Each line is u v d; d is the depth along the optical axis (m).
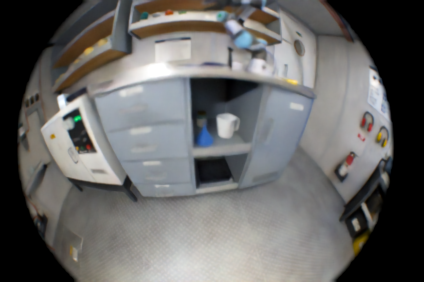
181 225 0.648
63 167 0.405
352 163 0.426
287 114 0.491
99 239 0.356
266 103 0.443
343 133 0.582
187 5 0.348
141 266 0.320
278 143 0.608
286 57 0.717
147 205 0.752
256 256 0.416
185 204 0.798
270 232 0.549
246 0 0.141
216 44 0.662
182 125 0.455
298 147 1.447
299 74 0.829
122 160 0.510
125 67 0.634
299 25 0.384
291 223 0.558
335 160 0.726
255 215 0.693
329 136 0.832
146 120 0.414
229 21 0.299
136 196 0.806
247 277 0.289
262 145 0.593
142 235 0.531
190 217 0.707
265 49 0.338
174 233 0.590
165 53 0.651
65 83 0.302
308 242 0.349
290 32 0.500
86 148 0.381
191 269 0.372
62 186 0.454
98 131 0.405
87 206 0.550
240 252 0.465
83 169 0.463
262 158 0.662
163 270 0.338
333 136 0.760
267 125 0.516
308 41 0.505
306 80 0.869
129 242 0.452
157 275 0.293
